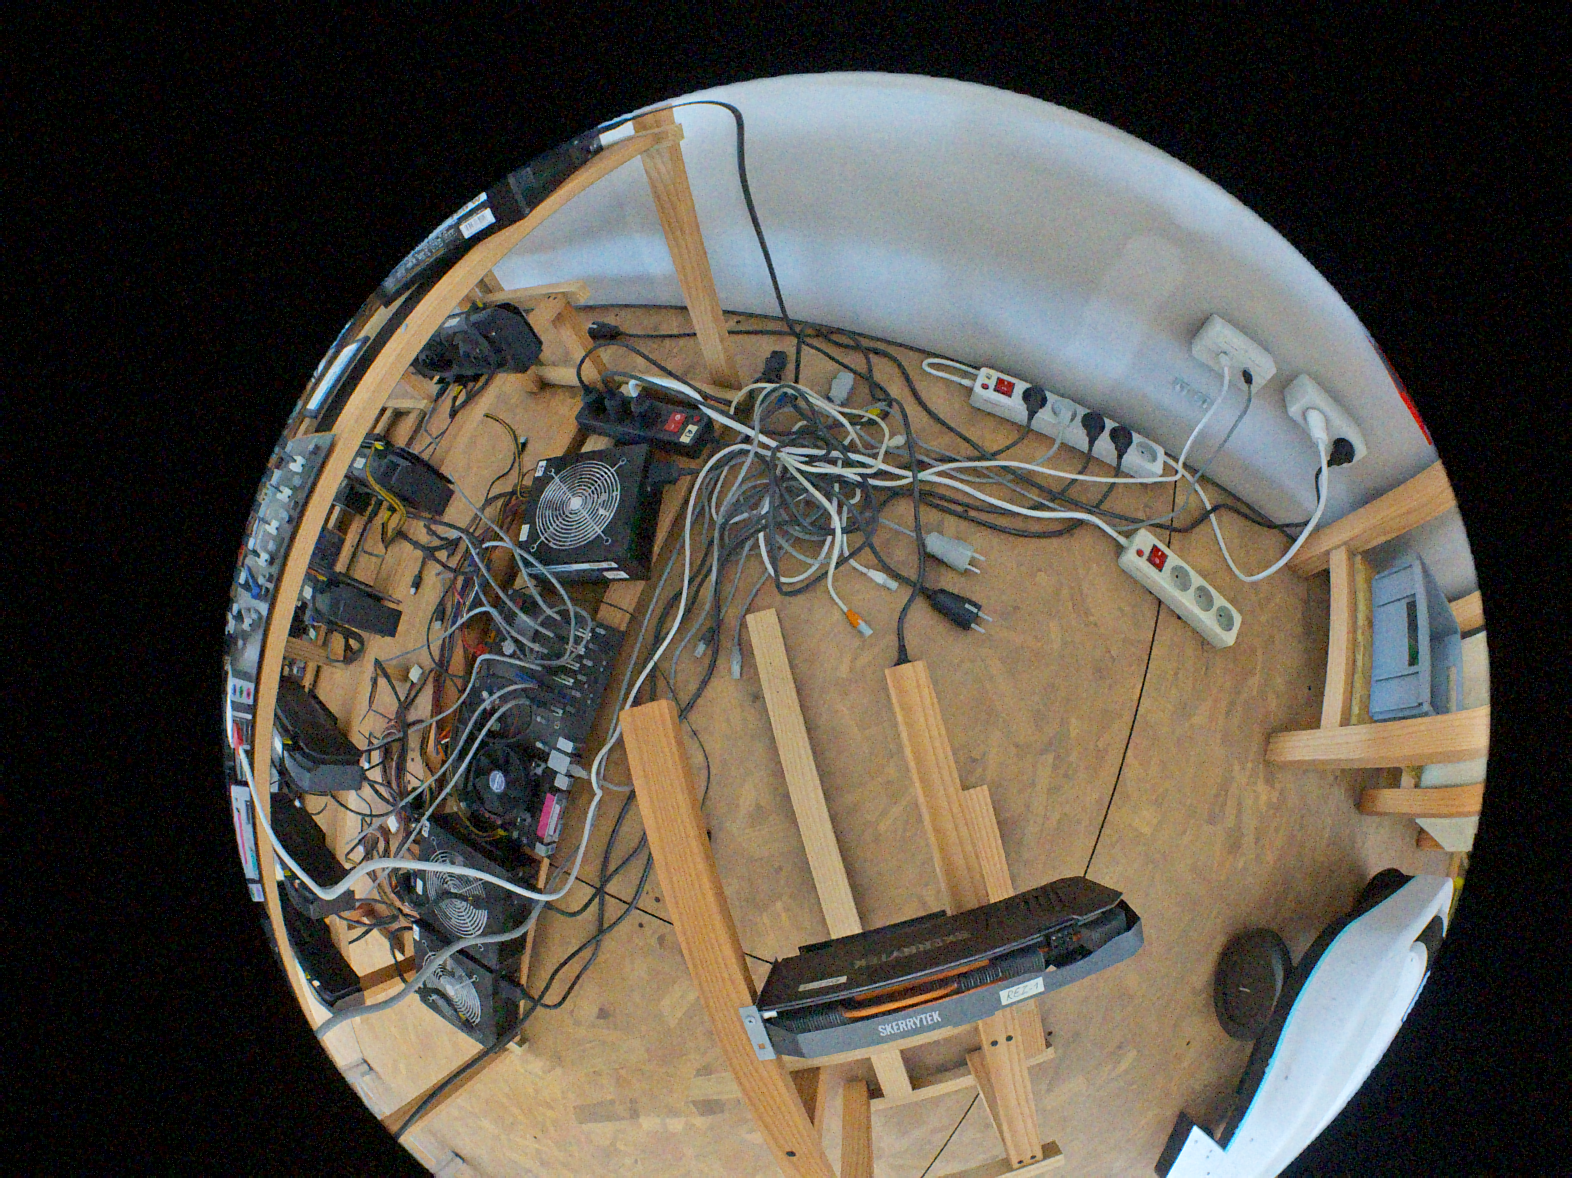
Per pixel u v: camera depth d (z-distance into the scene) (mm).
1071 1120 630
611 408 604
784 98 223
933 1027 282
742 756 673
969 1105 634
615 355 724
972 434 716
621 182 386
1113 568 702
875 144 319
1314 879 667
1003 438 716
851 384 697
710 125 276
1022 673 687
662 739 318
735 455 593
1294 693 693
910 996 291
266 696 144
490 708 605
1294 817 676
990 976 294
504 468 705
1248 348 385
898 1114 632
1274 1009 462
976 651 689
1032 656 689
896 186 393
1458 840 391
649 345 726
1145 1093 633
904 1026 282
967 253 486
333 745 352
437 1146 563
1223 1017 588
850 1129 502
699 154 345
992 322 606
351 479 380
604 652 639
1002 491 708
